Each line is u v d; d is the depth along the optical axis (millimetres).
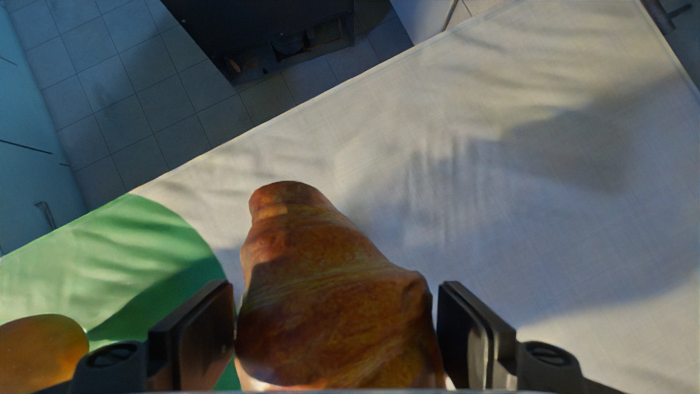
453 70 261
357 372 85
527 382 58
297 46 1122
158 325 73
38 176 995
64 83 1233
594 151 252
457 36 263
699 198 247
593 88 256
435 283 247
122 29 1246
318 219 117
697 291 241
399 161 256
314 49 1186
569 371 62
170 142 1201
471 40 263
